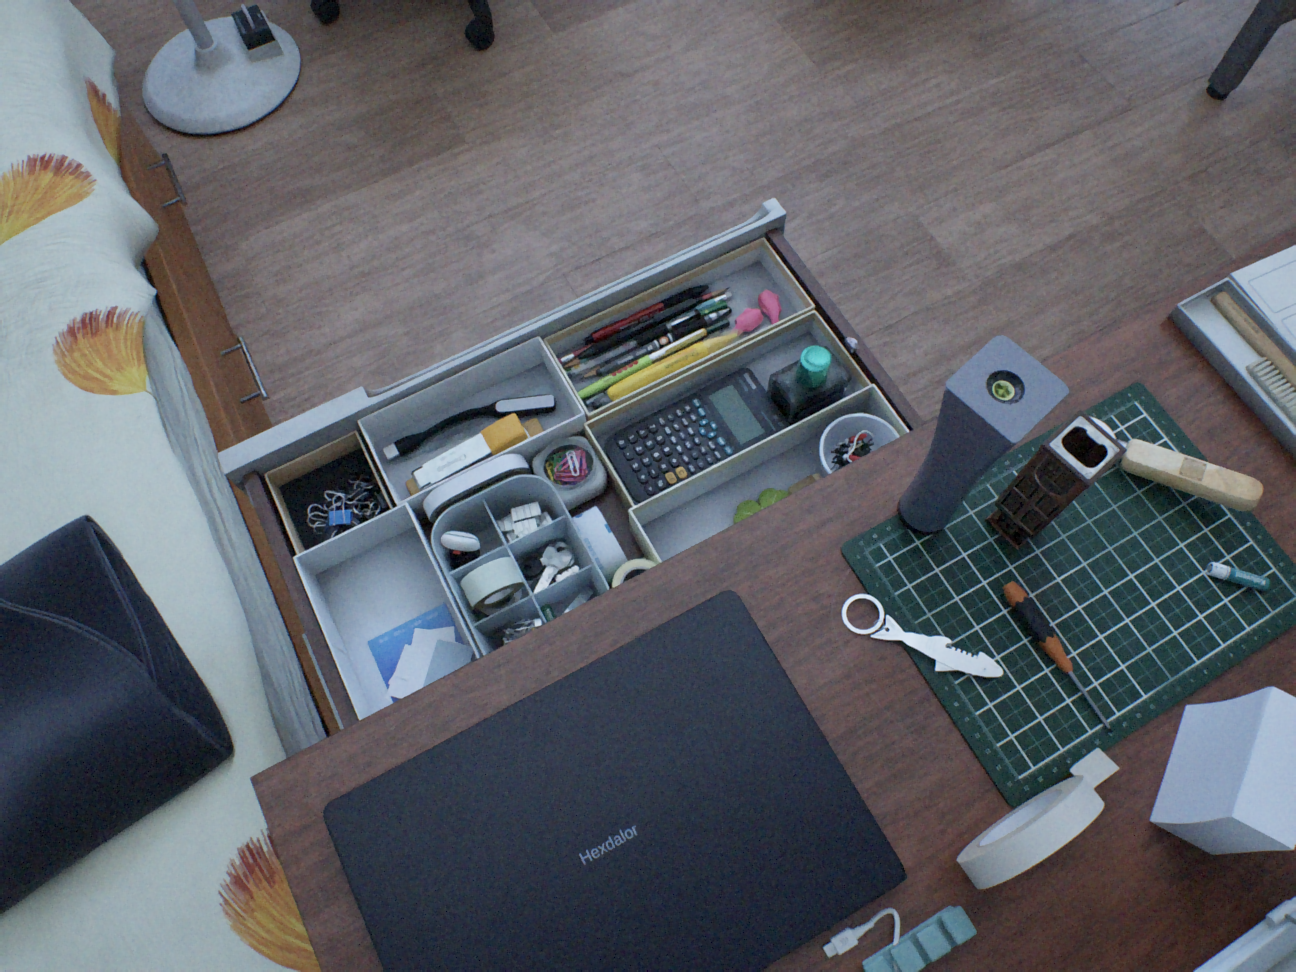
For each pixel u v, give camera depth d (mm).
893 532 713
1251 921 601
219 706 881
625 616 693
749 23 1981
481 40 1934
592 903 597
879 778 644
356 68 1948
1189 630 678
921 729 657
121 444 988
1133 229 1749
